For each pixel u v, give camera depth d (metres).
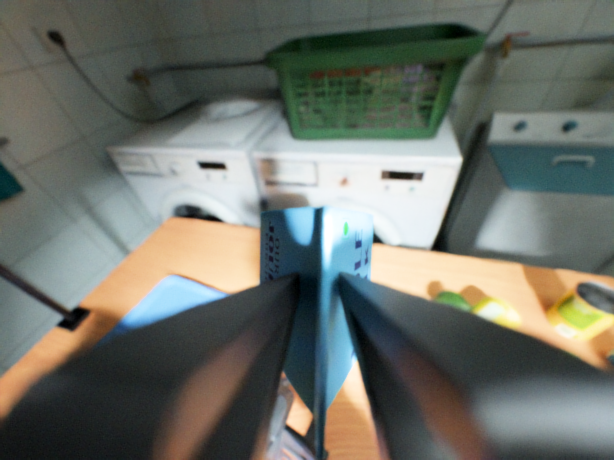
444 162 0.654
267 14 1.106
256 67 1.266
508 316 0.489
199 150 0.844
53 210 0.982
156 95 1.355
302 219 0.101
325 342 0.072
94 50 1.053
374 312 0.056
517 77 1.029
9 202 0.863
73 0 0.967
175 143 0.907
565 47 0.937
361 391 0.482
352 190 0.790
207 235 0.861
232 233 0.856
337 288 0.100
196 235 0.867
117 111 1.170
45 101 0.922
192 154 0.861
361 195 0.797
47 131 0.937
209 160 0.861
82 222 1.084
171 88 1.442
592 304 0.460
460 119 1.184
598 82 0.977
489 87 1.075
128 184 1.262
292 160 0.785
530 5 0.890
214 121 1.041
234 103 0.999
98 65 1.073
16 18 0.830
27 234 0.917
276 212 0.130
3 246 0.862
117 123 1.176
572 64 0.962
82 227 1.086
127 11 1.162
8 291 0.887
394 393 0.061
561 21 0.896
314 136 0.791
